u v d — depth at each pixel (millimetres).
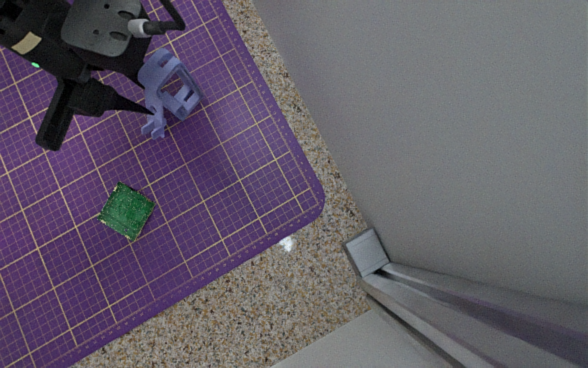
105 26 225
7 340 374
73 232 391
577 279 114
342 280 385
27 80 420
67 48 254
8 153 406
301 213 394
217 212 394
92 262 386
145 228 392
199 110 413
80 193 398
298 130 412
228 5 437
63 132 289
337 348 319
